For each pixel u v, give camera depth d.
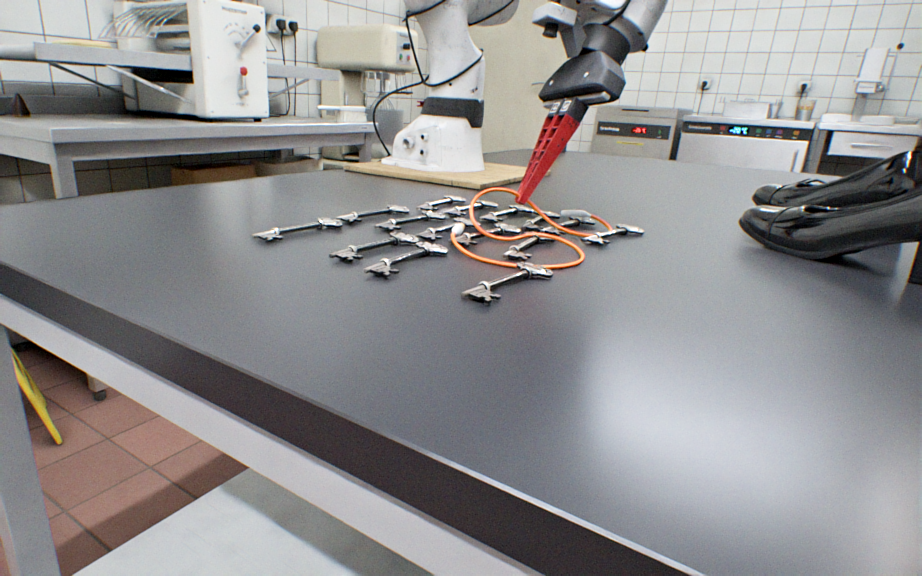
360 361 0.333
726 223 0.799
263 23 1.920
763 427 0.284
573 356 0.353
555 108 0.663
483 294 0.441
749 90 4.298
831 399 0.316
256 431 0.342
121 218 0.653
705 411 0.296
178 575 0.822
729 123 3.779
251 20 1.879
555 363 0.342
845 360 0.367
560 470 0.243
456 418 0.278
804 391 0.323
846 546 0.208
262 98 1.988
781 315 0.444
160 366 0.369
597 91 0.606
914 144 3.330
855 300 0.490
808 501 0.231
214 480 1.377
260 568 0.841
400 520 0.288
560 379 0.323
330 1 2.830
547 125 0.675
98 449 1.472
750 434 0.277
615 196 0.989
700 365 0.350
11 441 0.705
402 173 1.068
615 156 1.782
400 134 1.176
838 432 0.283
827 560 0.201
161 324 0.371
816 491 0.238
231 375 0.324
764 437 0.275
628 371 0.337
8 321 0.535
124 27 1.824
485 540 0.244
